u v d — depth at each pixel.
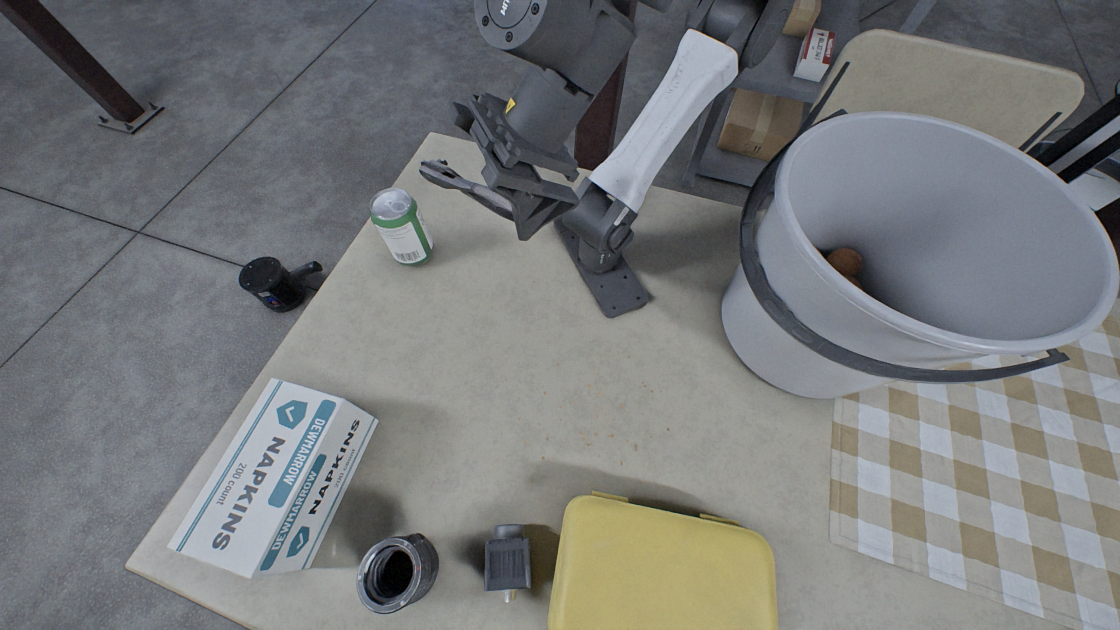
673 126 0.469
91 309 1.452
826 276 0.344
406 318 0.597
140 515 1.145
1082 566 0.450
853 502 0.481
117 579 1.074
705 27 0.457
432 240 0.637
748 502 0.482
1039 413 0.529
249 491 0.396
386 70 2.103
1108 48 2.176
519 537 0.435
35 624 1.030
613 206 0.493
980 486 0.488
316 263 1.372
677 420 0.527
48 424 1.263
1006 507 0.477
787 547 0.460
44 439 1.242
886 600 0.437
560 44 0.253
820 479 0.493
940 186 0.464
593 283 0.611
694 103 0.466
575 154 1.193
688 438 0.516
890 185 0.493
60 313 1.445
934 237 0.491
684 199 0.703
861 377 0.432
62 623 1.031
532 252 0.652
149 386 1.319
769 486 0.490
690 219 0.682
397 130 1.889
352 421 0.466
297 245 1.582
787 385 0.519
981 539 0.463
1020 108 0.737
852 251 0.558
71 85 2.052
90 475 1.194
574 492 0.487
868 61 0.778
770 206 0.436
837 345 0.381
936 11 2.351
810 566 0.452
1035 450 0.507
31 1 1.517
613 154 0.498
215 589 0.443
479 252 0.652
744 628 0.366
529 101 0.317
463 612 0.433
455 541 0.464
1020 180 0.409
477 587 0.443
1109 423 0.523
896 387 0.545
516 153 0.317
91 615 1.038
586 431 0.521
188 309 1.451
